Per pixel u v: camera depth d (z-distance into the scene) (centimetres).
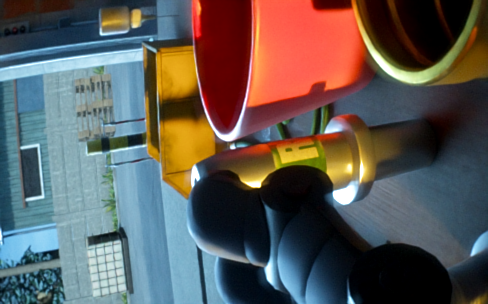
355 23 22.4
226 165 17.2
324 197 6.3
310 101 23.7
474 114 19.1
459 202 20.6
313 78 22.3
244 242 6.7
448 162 21.1
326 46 21.7
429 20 18.2
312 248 5.6
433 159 22.1
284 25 19.9
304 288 5.7
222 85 28.0
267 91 21.0
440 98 21.2
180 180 55.6
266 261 6.7
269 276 6.8
